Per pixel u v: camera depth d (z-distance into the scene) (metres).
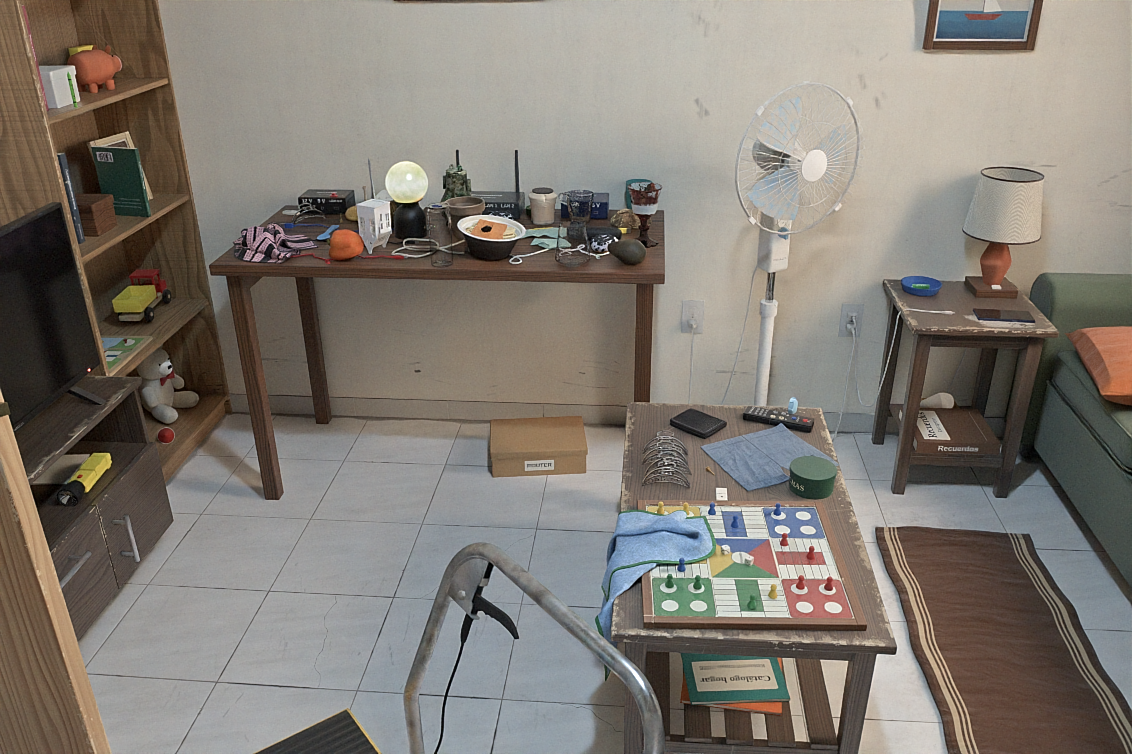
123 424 2.535
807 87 2.506
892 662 2.218
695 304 3.054
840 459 3.044
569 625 1.058
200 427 3.140
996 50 2.652
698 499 2.084
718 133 2.819
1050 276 2.777
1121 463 2.353
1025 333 2.573
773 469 2.189
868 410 3.171
